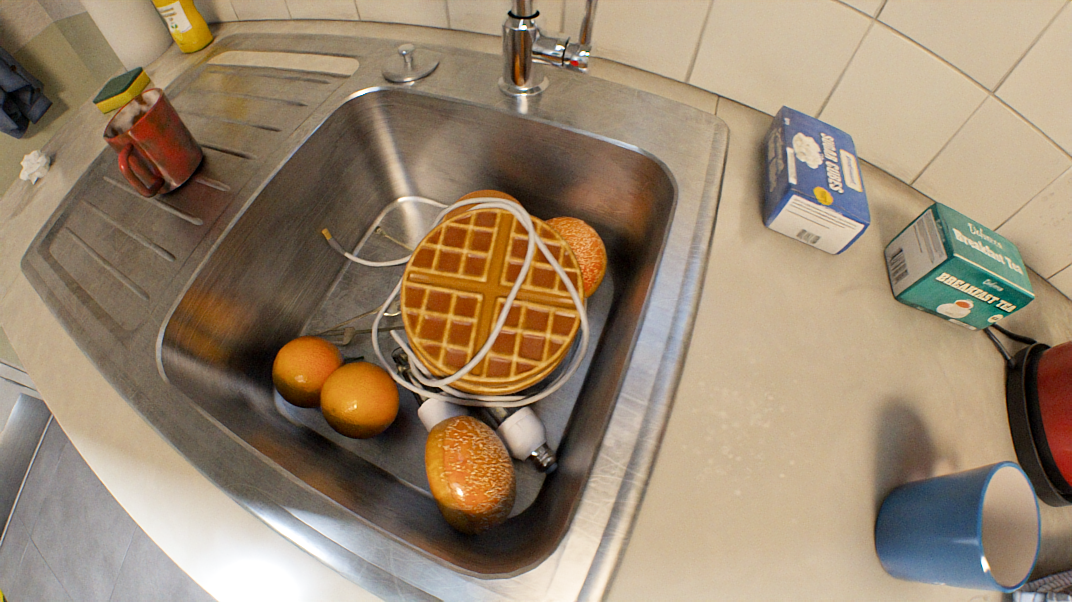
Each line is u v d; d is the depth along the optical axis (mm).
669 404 251
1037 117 203
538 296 380
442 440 293
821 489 227
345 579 204
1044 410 204
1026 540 125
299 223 396
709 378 262
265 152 361
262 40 469
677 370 261
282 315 414
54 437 1003
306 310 451
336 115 387
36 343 257
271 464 230
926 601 182
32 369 244
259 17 505
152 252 308
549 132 375
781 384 260
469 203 420
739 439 244
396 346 449
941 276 242
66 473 951
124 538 891
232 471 224
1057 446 185
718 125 372
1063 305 300
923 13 212
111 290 290
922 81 262
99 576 813
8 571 724
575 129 363
